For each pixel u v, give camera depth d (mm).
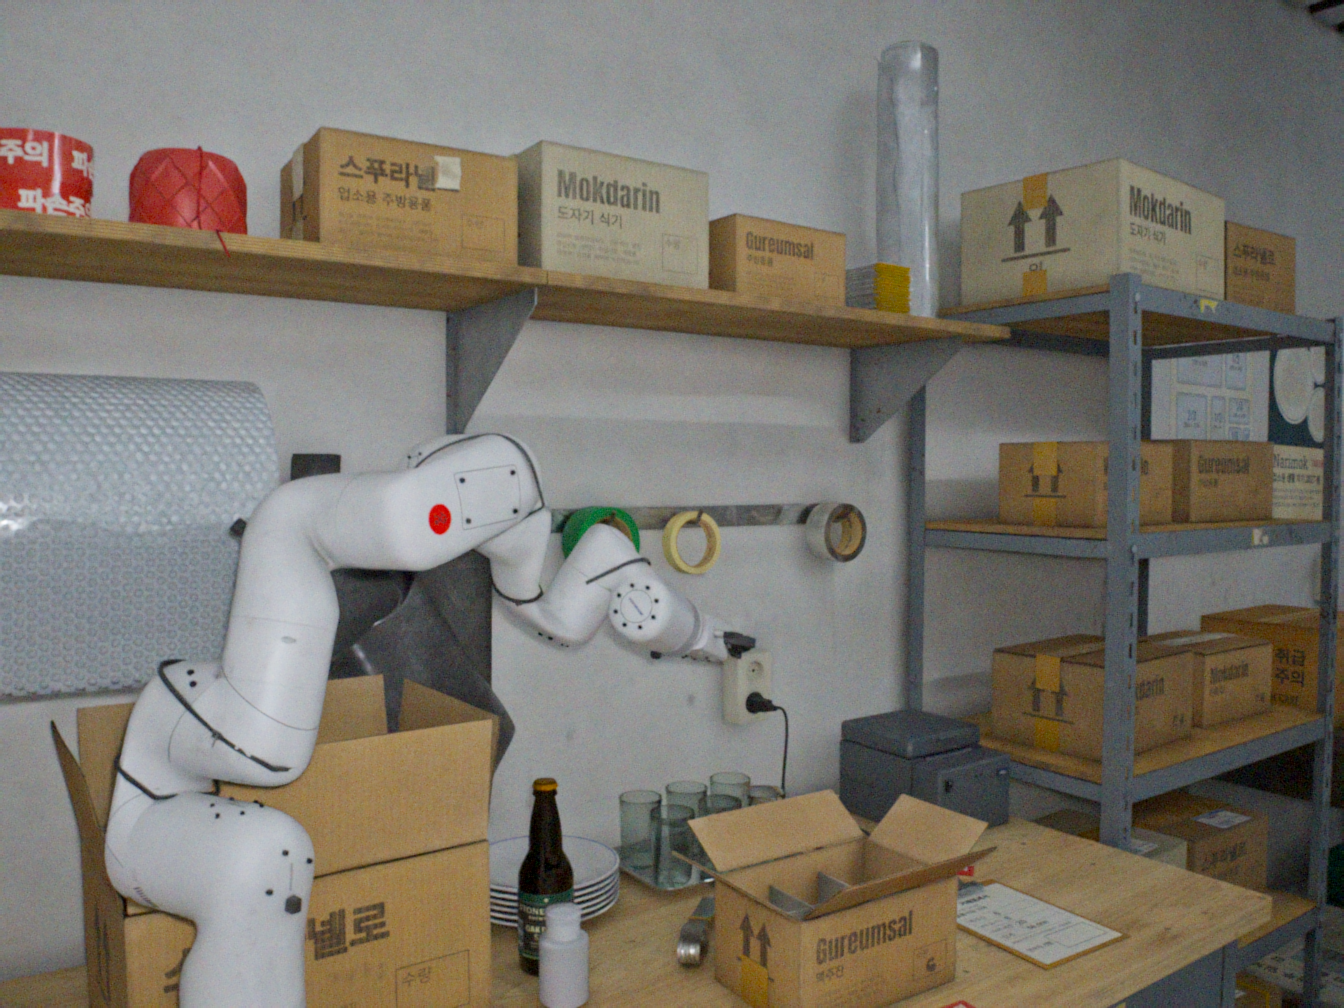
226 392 1087
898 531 2044
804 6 1871
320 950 1016
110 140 1249
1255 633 2390
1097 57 2381
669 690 1746
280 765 818
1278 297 2091
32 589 949
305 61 1379
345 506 880
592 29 1626
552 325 1602
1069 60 2321
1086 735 1812
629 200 1386
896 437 2033
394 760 1046
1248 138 2786
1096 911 1416
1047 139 2280
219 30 1315
